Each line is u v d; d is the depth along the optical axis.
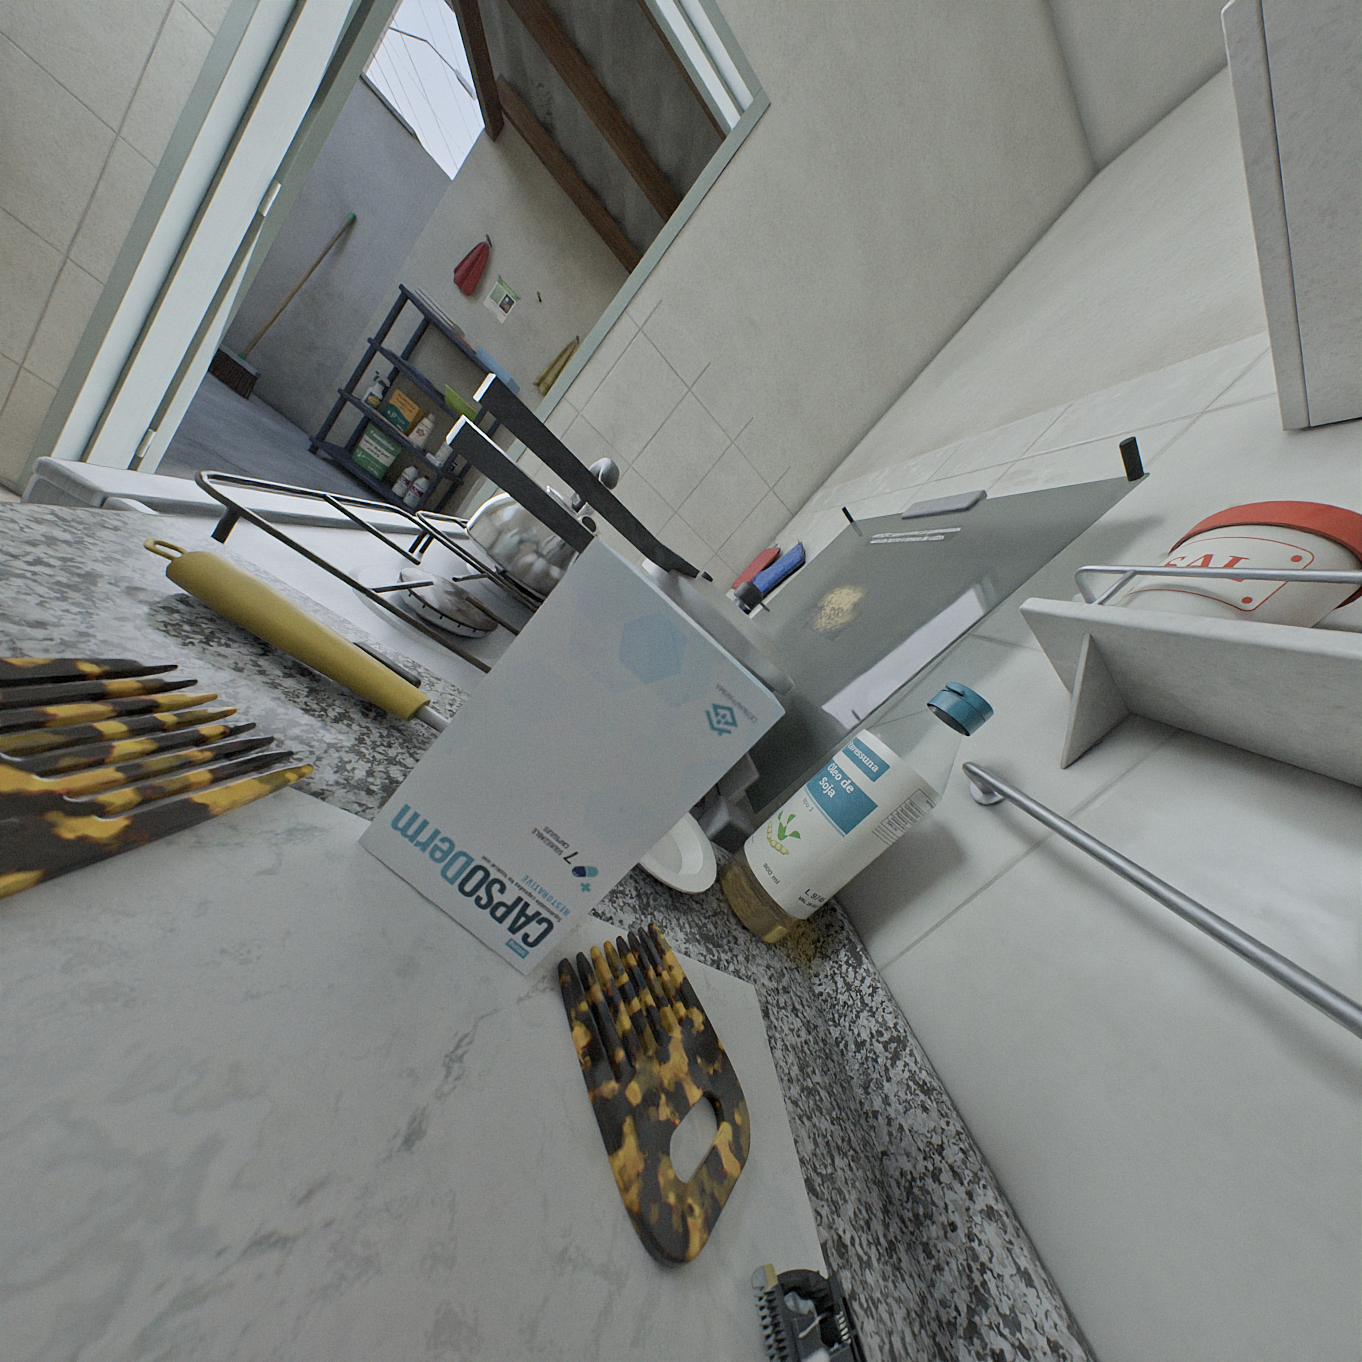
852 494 1.024
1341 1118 0.140
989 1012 0.225
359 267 2.425
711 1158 0.140
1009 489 0.521
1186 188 0.671
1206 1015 0.173
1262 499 0.283
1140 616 0.200
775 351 1.175
